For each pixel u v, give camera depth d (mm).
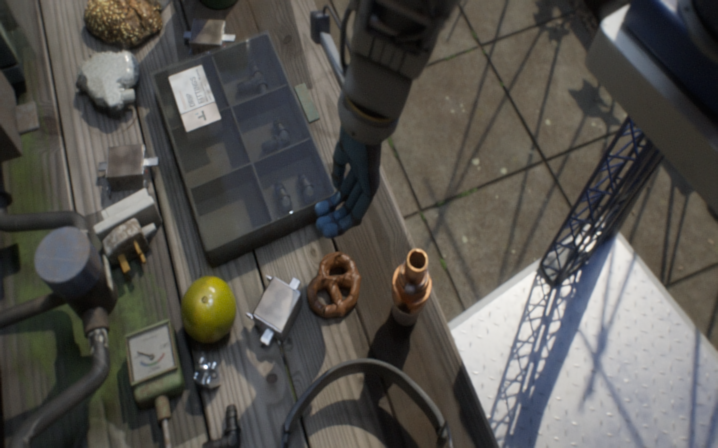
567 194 1849
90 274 606
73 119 876
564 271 1512
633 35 579
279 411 702
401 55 519
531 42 2118
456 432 696
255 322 737
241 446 684
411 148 1912
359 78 555
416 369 727
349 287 761
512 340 1446
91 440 685
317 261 786
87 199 819
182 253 787
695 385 1412
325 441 688
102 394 706
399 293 688
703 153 536
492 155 1905
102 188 827
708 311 1695
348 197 692
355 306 774
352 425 697
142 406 690
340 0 2185
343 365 668
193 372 722
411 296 676
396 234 806
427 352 736
